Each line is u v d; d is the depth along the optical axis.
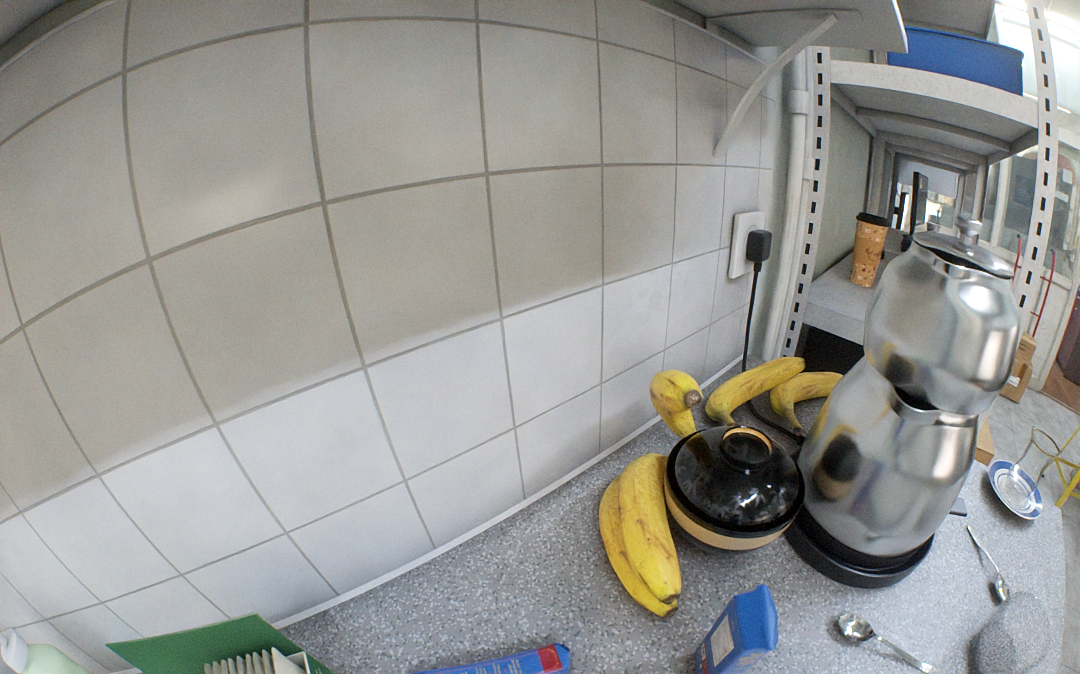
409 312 0.227
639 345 0.389
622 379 0.392
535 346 0.301
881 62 0.769
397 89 0.171
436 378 0.256
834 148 0.661
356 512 0.248
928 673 0.132
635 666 0.216
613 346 0.363
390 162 0.186
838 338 0.645
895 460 0.202
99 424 0.114
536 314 0.291
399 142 0.184
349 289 0.198
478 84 0.197
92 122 0.071
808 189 0.503
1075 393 1.258
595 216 0.292
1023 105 0.177
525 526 0.341
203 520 0.171
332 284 0.191
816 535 0.267
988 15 0.291
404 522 0.280
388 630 0.242
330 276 0.189
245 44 0.111
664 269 0.372
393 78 0.167
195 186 0.125
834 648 0.190
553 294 0.294
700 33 0.286
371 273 0.203
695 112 0.321
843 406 0.257
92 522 0.111
